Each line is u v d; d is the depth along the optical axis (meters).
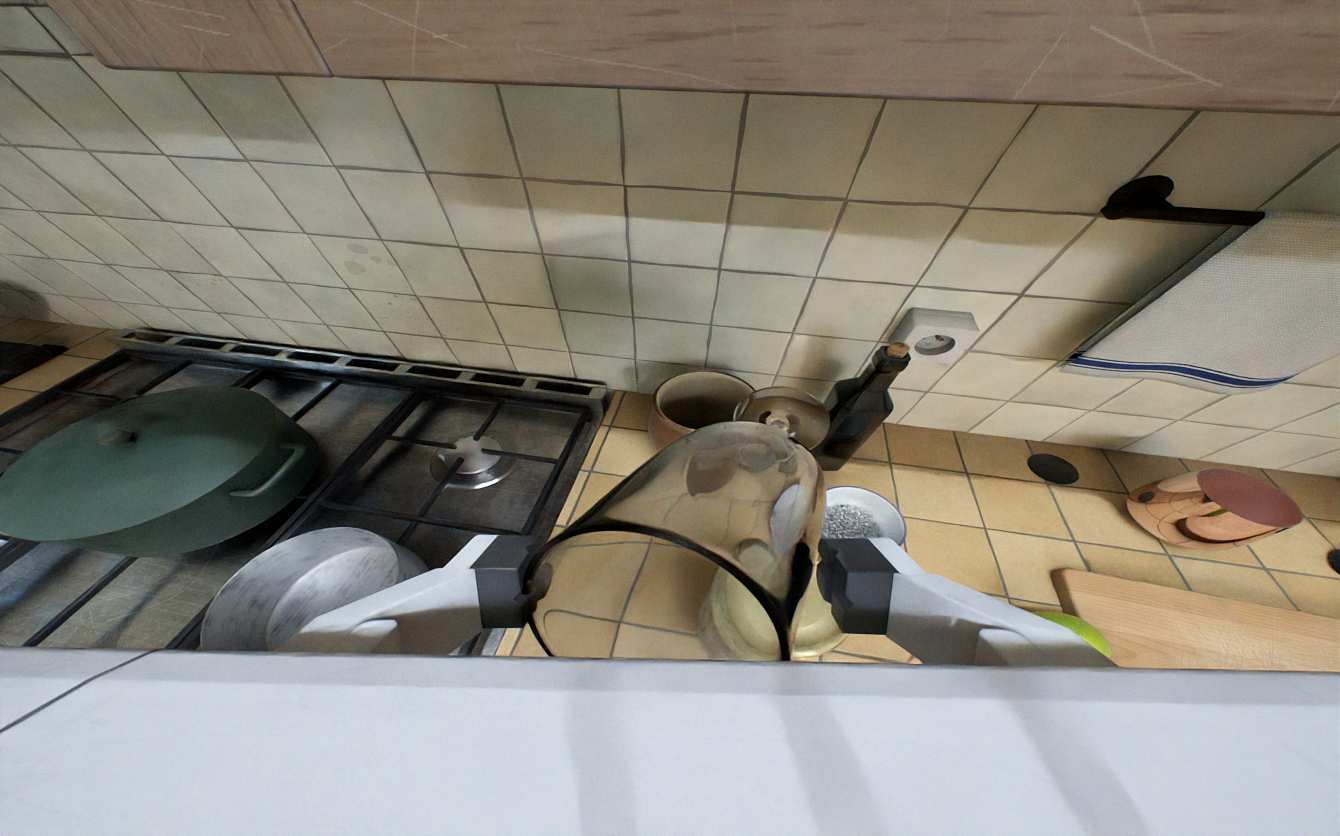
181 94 0.423
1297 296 0.367
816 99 0.340
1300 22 0.068
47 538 0.429
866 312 0.511
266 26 0.092
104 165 0.514
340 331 0.734
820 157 0.375
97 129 0.473
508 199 0.462
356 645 0.063
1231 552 0.540
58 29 0.390
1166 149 0.330
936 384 0.598
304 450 0.534
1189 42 0.072
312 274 0.620
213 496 0.477
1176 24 0.070
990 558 0.532
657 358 0.652
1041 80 0.079
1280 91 0.075
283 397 0.764
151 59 0.102
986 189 0.375
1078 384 0.553
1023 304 0.466
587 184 0.432
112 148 0.491
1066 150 0.341
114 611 0.505
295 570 0.486
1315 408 0.522
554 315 0.608
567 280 0.547
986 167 0.360
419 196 0.478
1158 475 0.624
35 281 0.760
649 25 0.081
